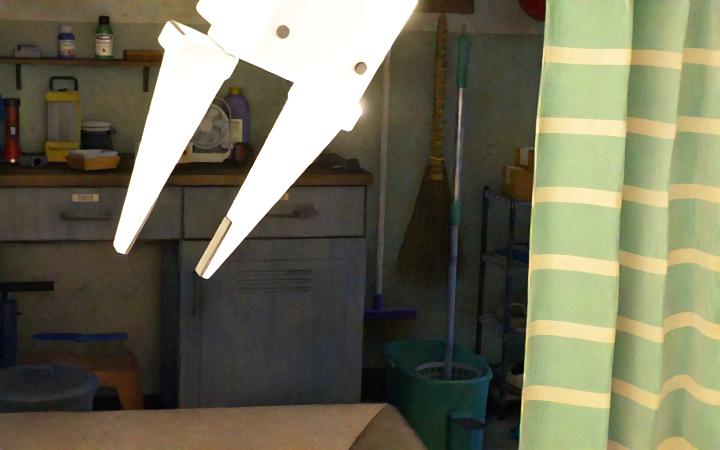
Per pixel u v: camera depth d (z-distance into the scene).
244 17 0.567
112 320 4.075
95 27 3.919
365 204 3.757
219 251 0.635
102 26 3.849
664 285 1.680
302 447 1.906
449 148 4.278
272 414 1.945
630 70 1.716
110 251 4.035
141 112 4.000
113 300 4.065
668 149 1.660
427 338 4.378
